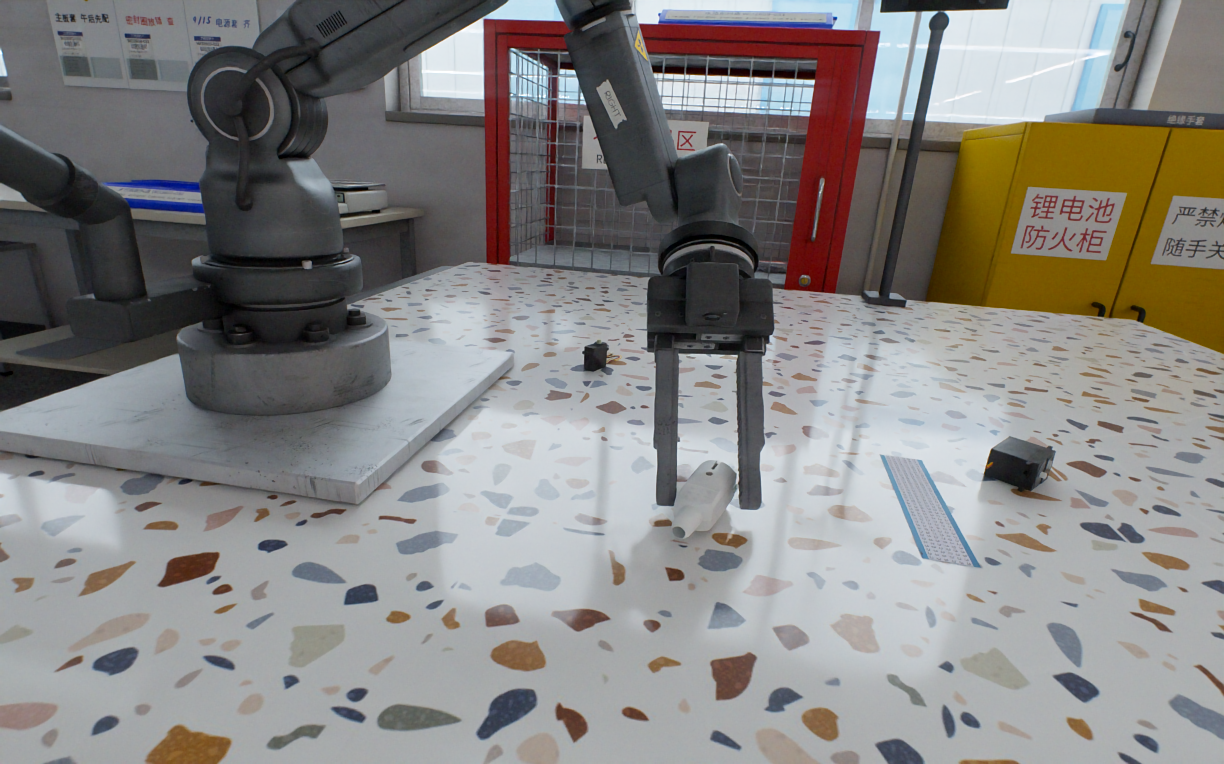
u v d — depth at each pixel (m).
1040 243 1.556
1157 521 0.406
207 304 0.427
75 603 0.280
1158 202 1.487
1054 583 0.336
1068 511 0.412
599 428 0.495
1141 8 1.850
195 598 0.287
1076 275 1.566
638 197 0.474
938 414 0.568
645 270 1.675
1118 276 1.552
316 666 0.254
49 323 2.646
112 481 0.378
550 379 0.597
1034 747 0.237
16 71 2.382
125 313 0.368
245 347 0.440
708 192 0.439
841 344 0.783
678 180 0.453
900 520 0.389
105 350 2.193
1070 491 0.439
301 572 0.309
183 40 2.227
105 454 0.387
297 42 0.407
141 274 0.385
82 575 0.297
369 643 0.267
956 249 1.858
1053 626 0.303
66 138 2.437
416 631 0.275
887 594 0.319
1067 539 0.379
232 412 0.441
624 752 0.225
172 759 0.212
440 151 2.215
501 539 0.345
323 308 0.470
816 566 0.338
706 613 0.297
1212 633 0.305
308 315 0.462
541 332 0.755
